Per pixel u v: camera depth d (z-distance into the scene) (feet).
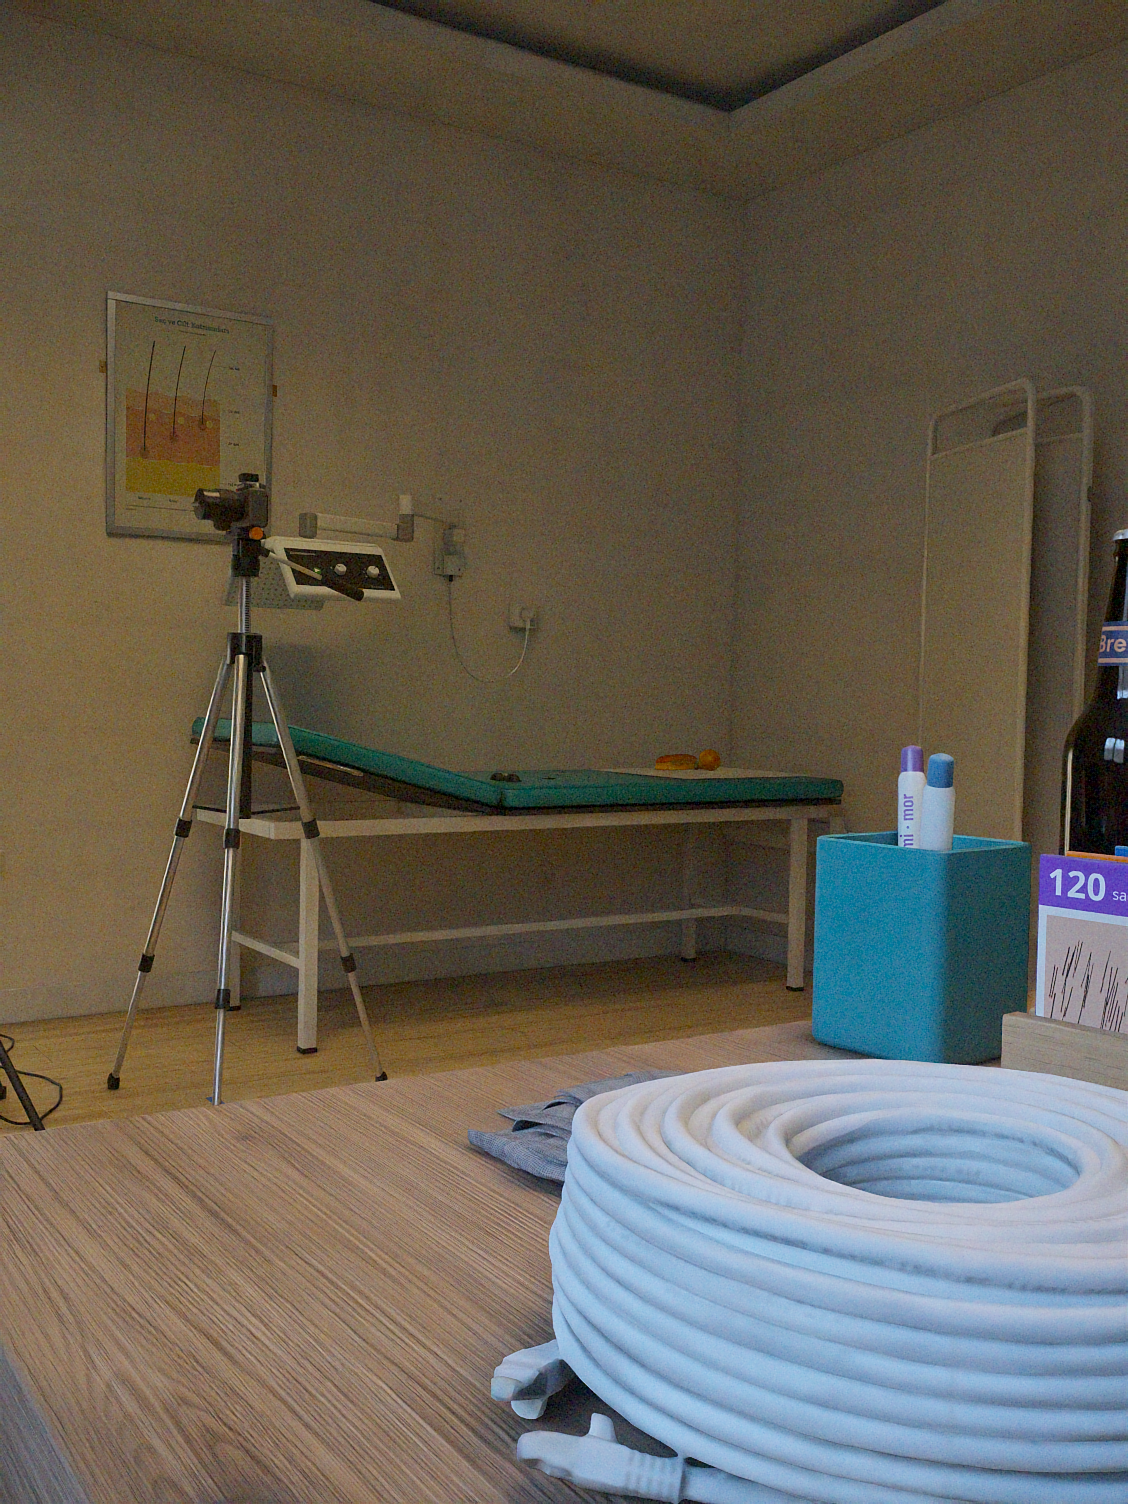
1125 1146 1.126
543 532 15.278
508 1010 13.421
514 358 14.996
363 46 12.759
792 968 14.560
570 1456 0.933
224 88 13.242
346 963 10.526
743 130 14.455
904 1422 0.864
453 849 14.864
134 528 12.930
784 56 13.917
